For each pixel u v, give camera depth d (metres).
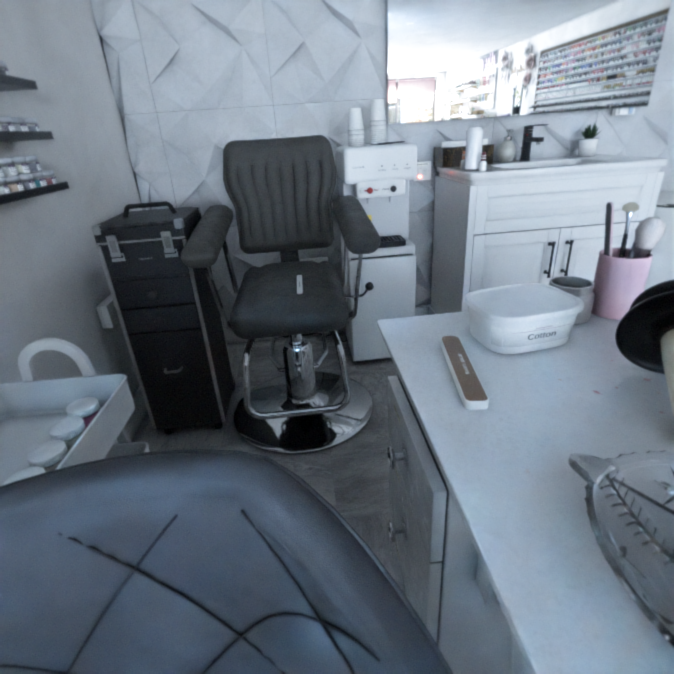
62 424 0.840
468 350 0.631
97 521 0.327
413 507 0.662
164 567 0.344
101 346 1.569
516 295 0.653
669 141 2.236
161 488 0.334
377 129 1.850
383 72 1.980
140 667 0.364
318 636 0.338
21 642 0.324
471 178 1.725
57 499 0.326
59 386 0.945
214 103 1.966
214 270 2.296
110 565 0.340
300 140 1.683
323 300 1.363
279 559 0.327
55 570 0.326
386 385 1.970
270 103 1.993
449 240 2.050
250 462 0.342
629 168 1.762
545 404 0.501
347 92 2.002
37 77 1.330
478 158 1.787
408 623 0.337
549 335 0.607
